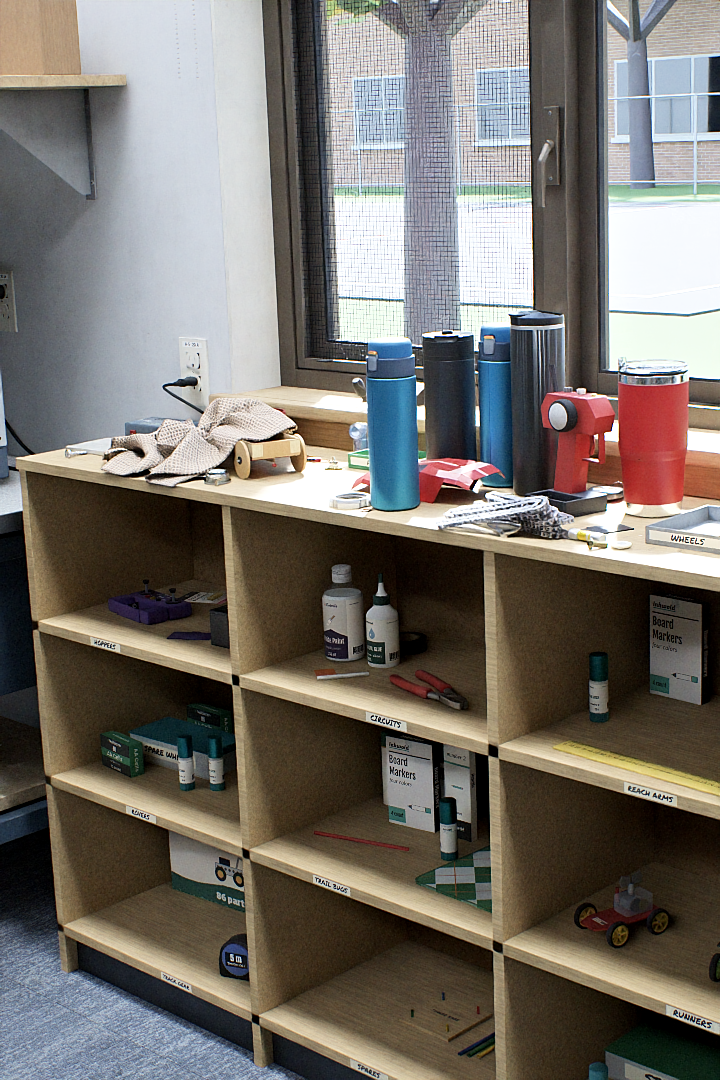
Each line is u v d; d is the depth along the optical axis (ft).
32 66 9.685
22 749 11.062
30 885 11.304
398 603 9.241
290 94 9.627
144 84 9.895
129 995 9.806
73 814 9.969
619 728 7.561
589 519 7.465
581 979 7.339
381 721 7.879
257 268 9.854
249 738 8.611
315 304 9.929
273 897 8.877
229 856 10.065
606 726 7.592
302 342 9.932
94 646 9.297
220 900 10.199
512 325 7.828
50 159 10.144
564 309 8.595
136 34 9.861
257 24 9.621
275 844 8.759
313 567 8.770
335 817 9.071
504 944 7.612
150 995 9.694
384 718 7.861
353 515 7.735
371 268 9.471
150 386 10.369
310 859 8.562
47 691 9.725
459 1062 8.390
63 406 11.001
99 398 10.731
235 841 8.816
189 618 9.546
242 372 9.877
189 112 9.681
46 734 9.772
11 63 9.838
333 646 8.631
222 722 10.173
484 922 7.814
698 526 7.215
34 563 9.549
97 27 10.082
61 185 10.591
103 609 9.798
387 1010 8.911
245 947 9.228
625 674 8.006
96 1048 9.250
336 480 8.505
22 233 10.954
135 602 9.715
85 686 9.909
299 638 8.766
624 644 7.969
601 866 8.072
